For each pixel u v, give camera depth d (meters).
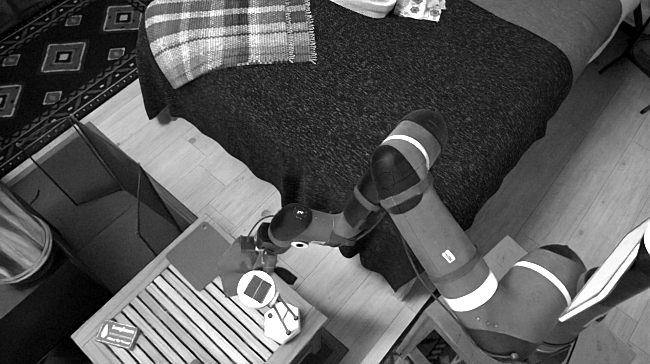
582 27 1.830
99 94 2.460
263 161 1.867
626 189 2.170
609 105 2.419
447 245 0.850
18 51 2.629
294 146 1.617
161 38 1.825
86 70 2.551
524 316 0.893
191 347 1.397
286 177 1.751
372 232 1.610
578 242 2.039
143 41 1.904
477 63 1.717
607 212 2.111
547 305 0.909
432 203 0.841
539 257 0.969
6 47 2.646
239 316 1.443
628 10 2.232
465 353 1.227
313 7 1.871
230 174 2.221
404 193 0.836
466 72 1.695
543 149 2.283
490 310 0.875
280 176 1.850
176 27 1.812
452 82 1.671
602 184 2.184
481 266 0.875
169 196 2.150
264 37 1.774
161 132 2.345
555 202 2.138
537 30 1.813
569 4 1.888
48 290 1.408
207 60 1.733
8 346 1.409
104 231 2.066
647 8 2.493
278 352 1.388
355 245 1.718
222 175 2.218
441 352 1.810
